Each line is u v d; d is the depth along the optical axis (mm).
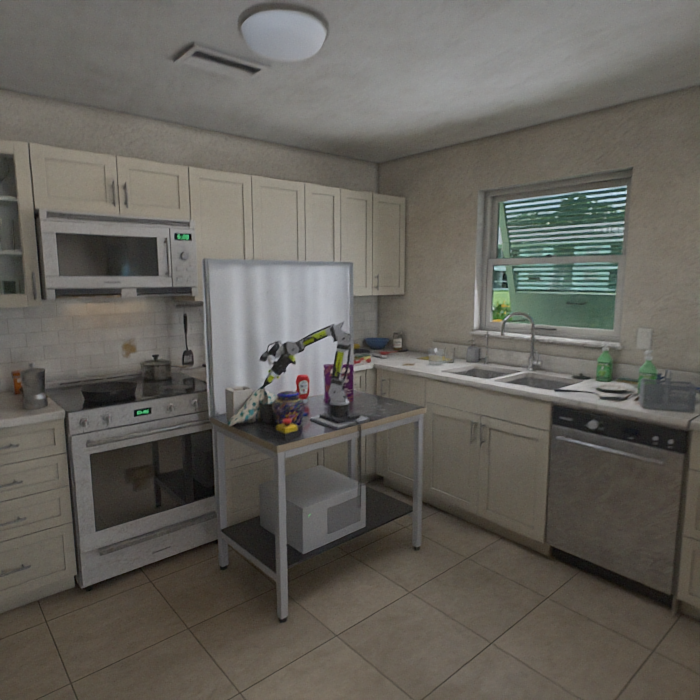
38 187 2398
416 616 2276
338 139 3466
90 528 2393
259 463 3035
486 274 3612
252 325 2672
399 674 1944
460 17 1841
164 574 2603
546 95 2635
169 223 2765
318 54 2144
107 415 2375
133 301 3037
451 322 3783
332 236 3580
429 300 3923
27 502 2256
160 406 2558
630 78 2412
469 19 1856
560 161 3051
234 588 2484
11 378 2673
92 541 2405
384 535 2990
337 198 3564
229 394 2441
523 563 2695
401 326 4175
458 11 1800
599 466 2437
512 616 2274
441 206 3753
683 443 2153
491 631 2178
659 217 2681
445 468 3170
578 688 1876
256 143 3465
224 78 2400
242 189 3092
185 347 3278
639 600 2385
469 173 3543
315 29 1829
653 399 2276
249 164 3447
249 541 2480
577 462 2518
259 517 2728
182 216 2861
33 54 2138
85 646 2095
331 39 2009
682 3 1750
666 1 1737
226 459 2886
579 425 2489
